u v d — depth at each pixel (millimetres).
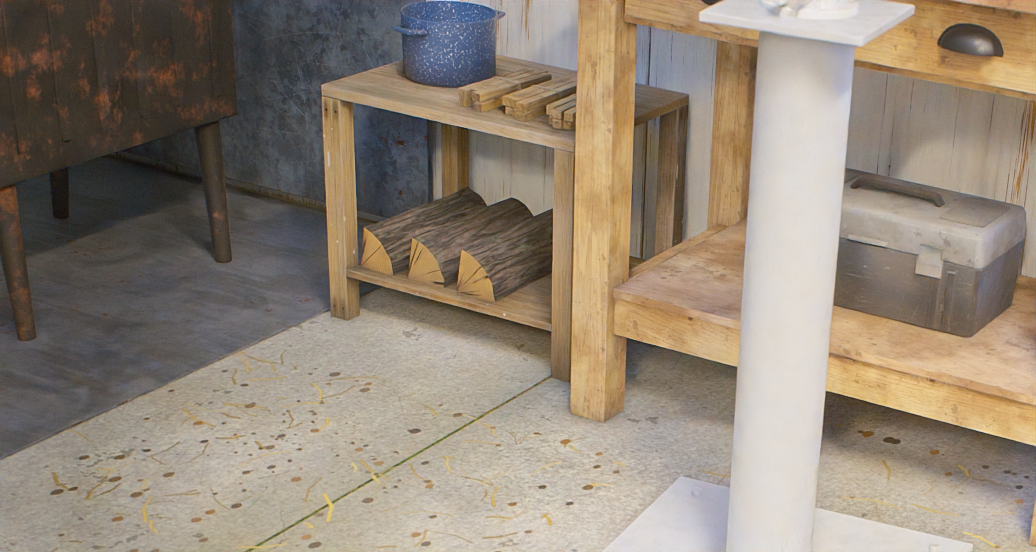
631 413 3436
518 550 2962
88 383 3379
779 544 2823
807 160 2553
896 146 3569
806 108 2519
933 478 3287
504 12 3658
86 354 3488
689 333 3260
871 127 3577
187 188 4330
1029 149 3453
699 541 3000
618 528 3048
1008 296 3306
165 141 4311
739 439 2777
